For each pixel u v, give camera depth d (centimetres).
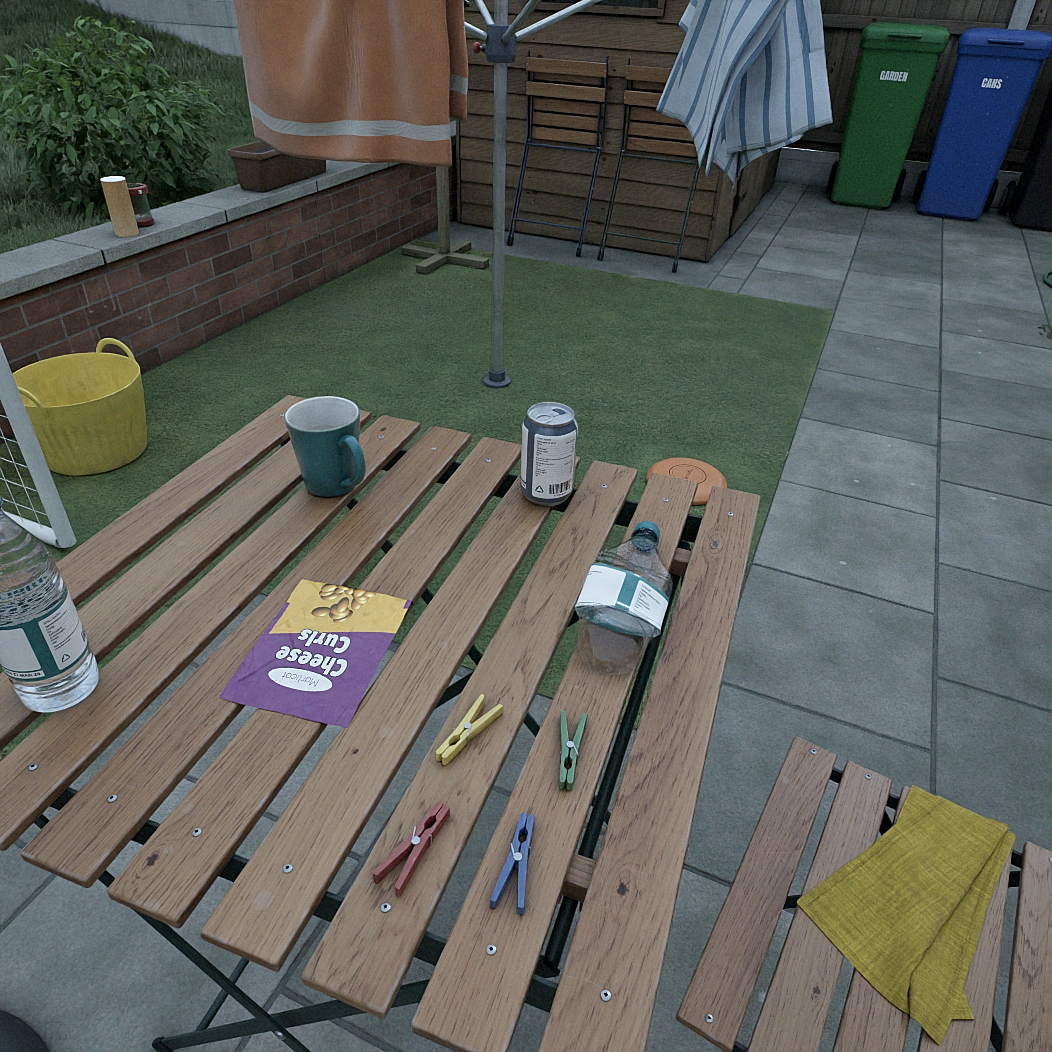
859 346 322.8
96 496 218.6
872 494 231.5
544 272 387.6
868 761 153.0
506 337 318.6
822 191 548.3
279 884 55.4
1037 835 140.9
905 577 199.9
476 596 81.1
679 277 387.2
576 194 415.8
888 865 86.5
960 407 279.7
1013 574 202.4
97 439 220.1
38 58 314.3
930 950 78.9
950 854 88.1
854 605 190.6
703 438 255.7
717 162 201.4
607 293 365.1
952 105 463.0
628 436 255.6
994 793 147.9
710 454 247.8
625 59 372.5
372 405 267.8
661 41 362.2
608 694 70.8
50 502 188.4
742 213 457.2
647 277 385.7
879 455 250.3
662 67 367.7
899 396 285.8
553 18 222.4
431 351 305.9
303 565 84.3
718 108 187.1
